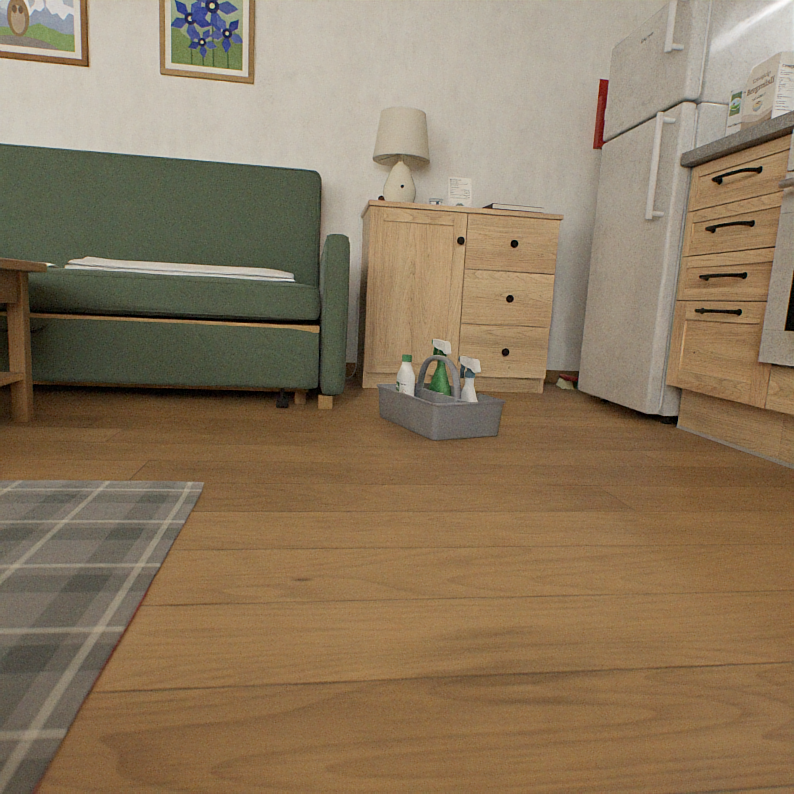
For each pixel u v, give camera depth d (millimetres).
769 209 1579
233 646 639
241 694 563
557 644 676
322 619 702
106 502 1031
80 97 2575
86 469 1228
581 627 715
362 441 1597
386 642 662
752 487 1354
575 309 3056
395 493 1178
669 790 476
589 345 2465
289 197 2559
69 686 554
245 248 2551
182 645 636
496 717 550
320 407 2027
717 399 1840
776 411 1607
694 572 886
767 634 721
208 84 2639
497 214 2500
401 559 877
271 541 917
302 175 2564
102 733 505
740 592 829
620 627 719
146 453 1371
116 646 624
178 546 882
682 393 2014
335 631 678
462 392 1792
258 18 2624
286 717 536
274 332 1924
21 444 1391
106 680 573
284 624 687
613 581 842
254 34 2632
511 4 2766
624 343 2190
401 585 797
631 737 533
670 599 797
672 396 2040
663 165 1977
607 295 2327
